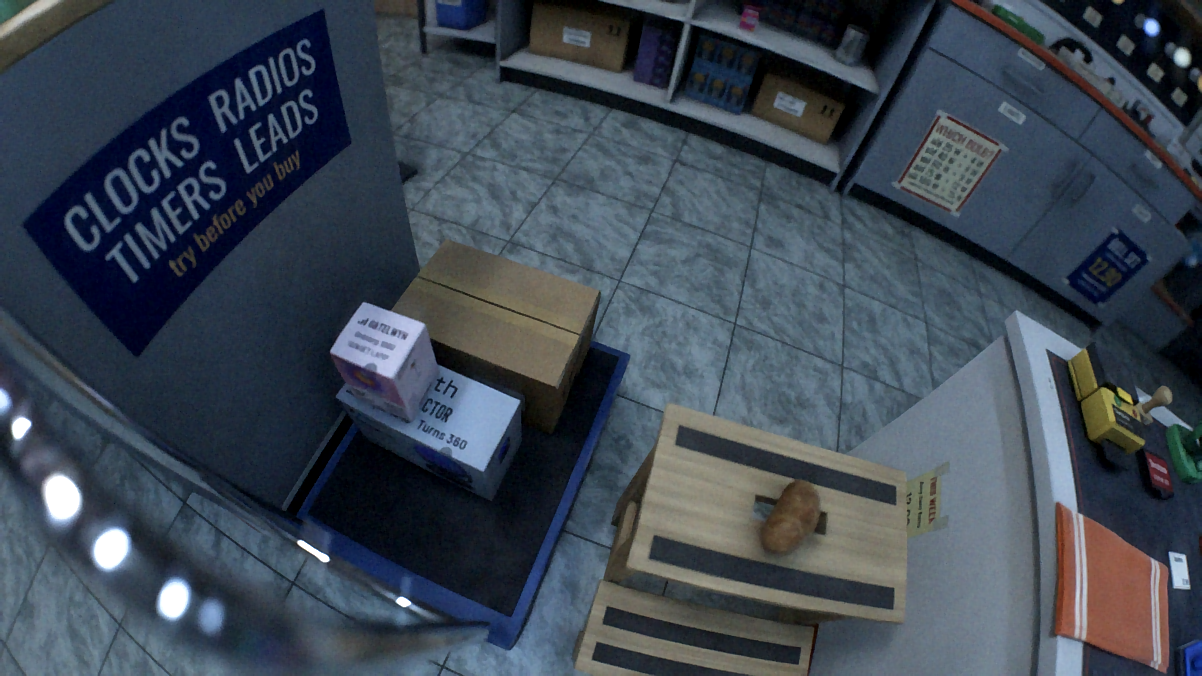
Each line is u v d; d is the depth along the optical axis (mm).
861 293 1409
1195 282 1318
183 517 745
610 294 1247
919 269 1548
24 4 164
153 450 319
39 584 533
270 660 85
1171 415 488
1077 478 385
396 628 160
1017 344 515
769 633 625
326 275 644
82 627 531
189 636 72
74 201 238
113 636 553
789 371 1188
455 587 654
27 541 570
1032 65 1007
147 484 758
